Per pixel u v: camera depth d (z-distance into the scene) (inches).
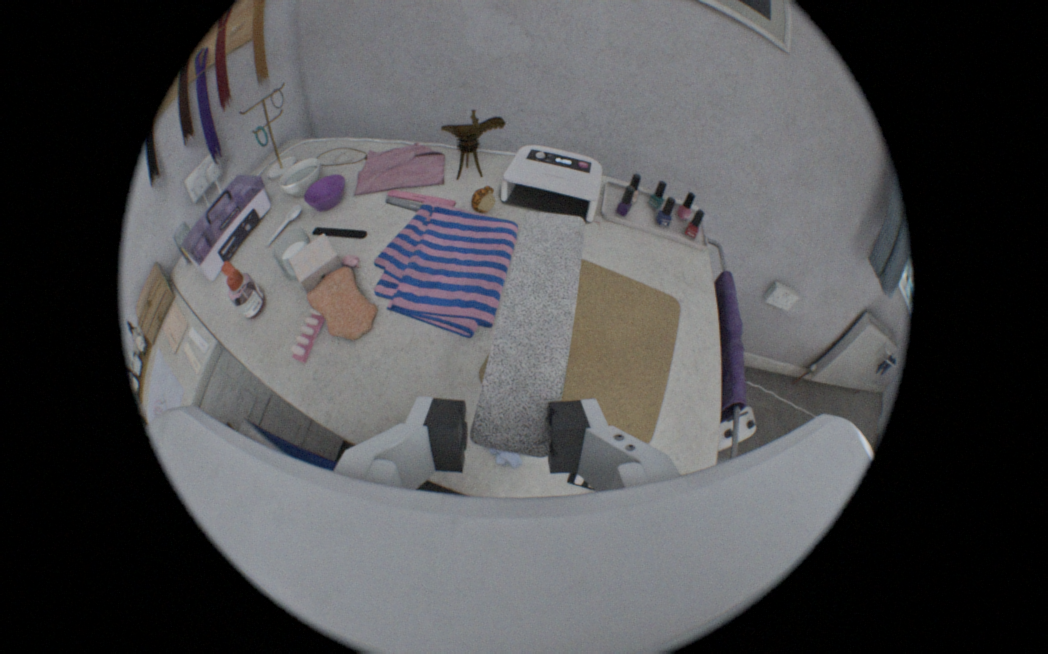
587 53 22.18
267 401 20.20
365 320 15.77
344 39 24.03
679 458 12.63
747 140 22.23
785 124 18.42
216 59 10.51
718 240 32.50
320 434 29.12
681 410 14.29
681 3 14.60
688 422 13.84
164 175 12.04
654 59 20.42
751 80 17.28
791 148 19.86
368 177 24.40
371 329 16.32
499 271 18.35
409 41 24.30
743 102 19.51
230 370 15.60
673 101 22.94
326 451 30.56
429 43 24.34
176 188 15.12
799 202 23.53
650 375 15.46
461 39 23.61
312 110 33.13
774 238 28.60
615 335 16.90
